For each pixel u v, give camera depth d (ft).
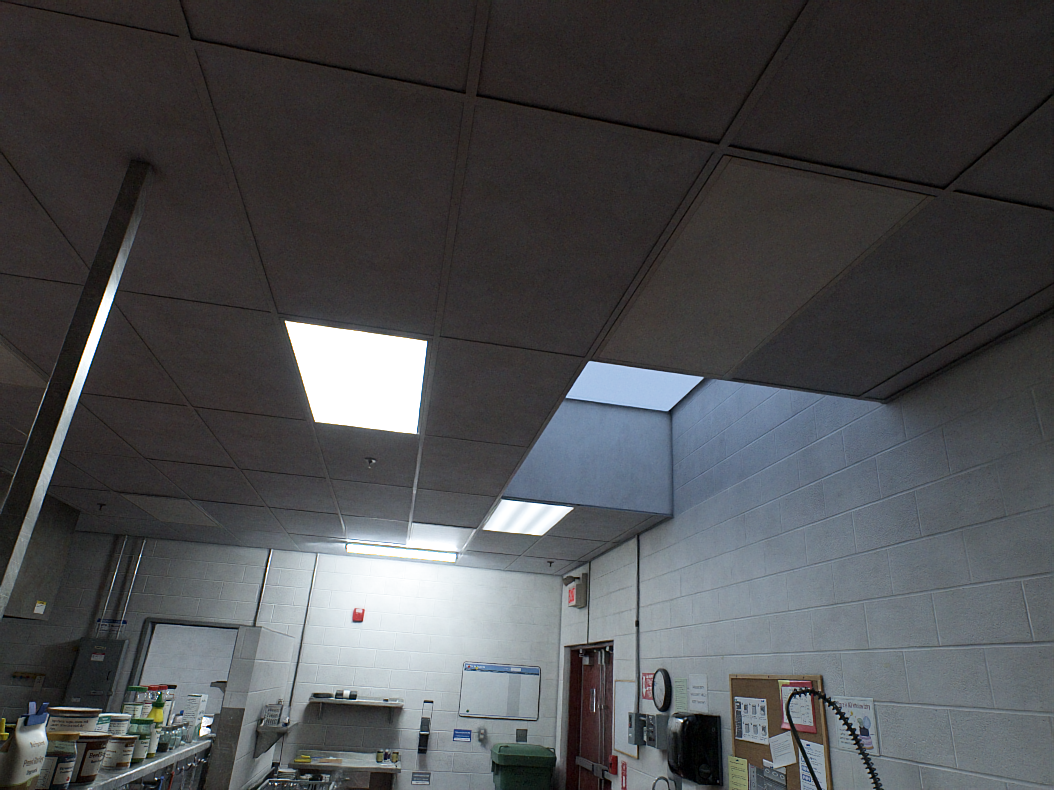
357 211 6.415
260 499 18.092
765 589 12.237
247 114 5.361
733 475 14.051
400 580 26.478
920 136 5.151
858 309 7.476
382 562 26.597
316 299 8.012
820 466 11.068
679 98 4.960
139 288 8.032
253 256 7.217
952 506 8.261
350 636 25.399
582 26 4.465
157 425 12.851
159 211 6.609
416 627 25.957
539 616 26.984
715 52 4.584
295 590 25.621
